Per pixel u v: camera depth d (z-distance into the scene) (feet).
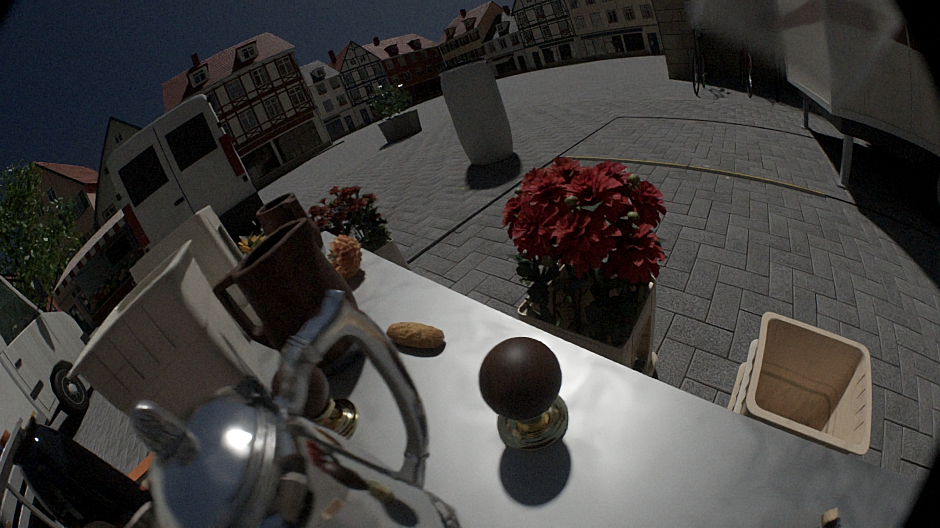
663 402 0.665
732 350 2.048
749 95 8.746
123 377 0.596
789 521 0.218
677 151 5.817
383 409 0.990
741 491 0.365
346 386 1.133
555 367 0.621
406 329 1.188
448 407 0.923
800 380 0.935
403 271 1.727
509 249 4.788
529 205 1.548
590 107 12.450
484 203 6.584
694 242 3.368
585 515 0.520
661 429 0.609
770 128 5.389
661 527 0.413
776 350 1.064
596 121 9.895
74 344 6.431
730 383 1.838
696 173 4.747
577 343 1.766
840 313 1.433
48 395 3.443
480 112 7.933
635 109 10.212
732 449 0.459
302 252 1.041
